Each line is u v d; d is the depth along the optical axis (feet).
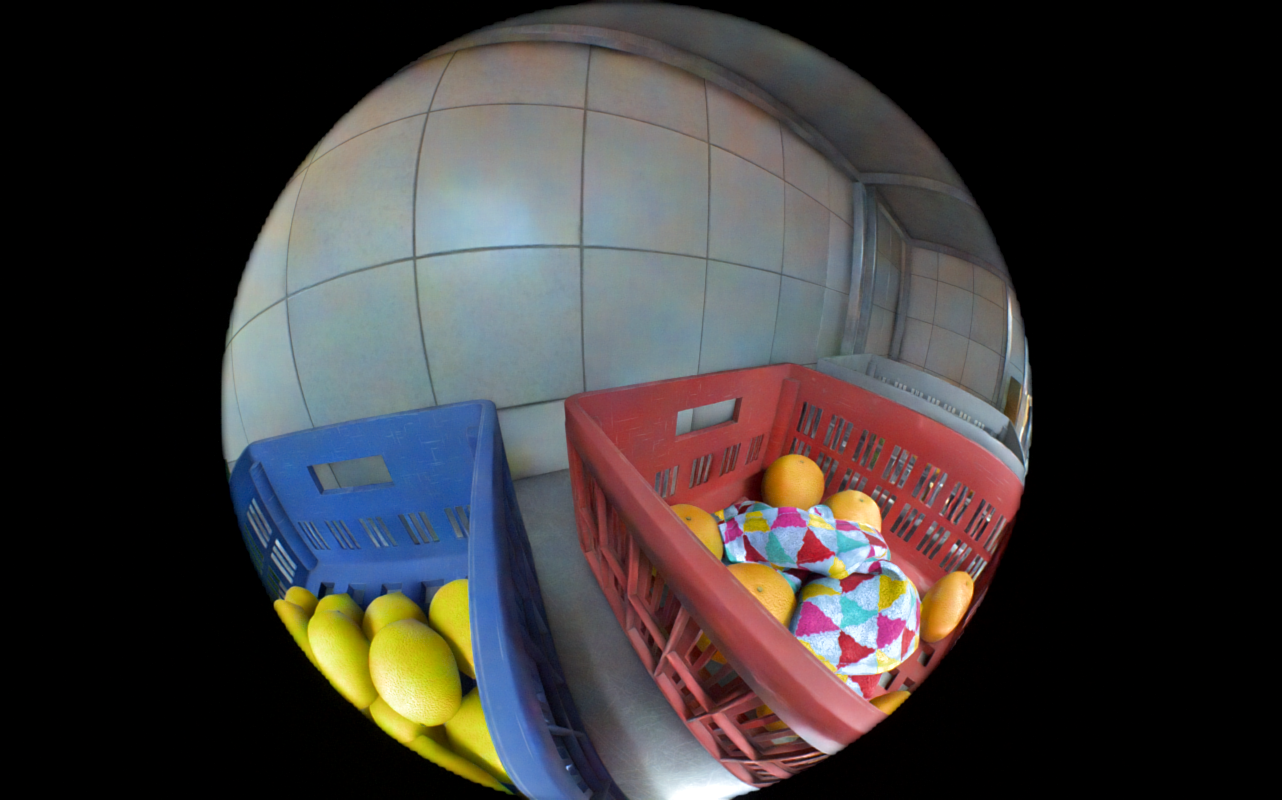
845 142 1.016
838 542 0.493
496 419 0.584
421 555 0.697
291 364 0.605
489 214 0.814
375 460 0.933
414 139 0.533
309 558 0.467
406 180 0.608
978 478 0.372
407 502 0.622
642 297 1.210
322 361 0.693
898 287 2.651
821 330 1.945
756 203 1.249
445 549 0.726
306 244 0.474
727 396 0.908
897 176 1.017
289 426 0.658
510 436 1.191
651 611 0.440
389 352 0.835
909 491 0.630
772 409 1.082
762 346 1.678
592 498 0.676
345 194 0.490
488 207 0.801
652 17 0.308
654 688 0.458
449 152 0.633
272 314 0.469
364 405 0.844
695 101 0.865
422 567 0.675
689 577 0.259
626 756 0.283
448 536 0.714
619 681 0.477
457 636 0.391
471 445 0.604
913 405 0.759
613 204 0.987
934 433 0.544
